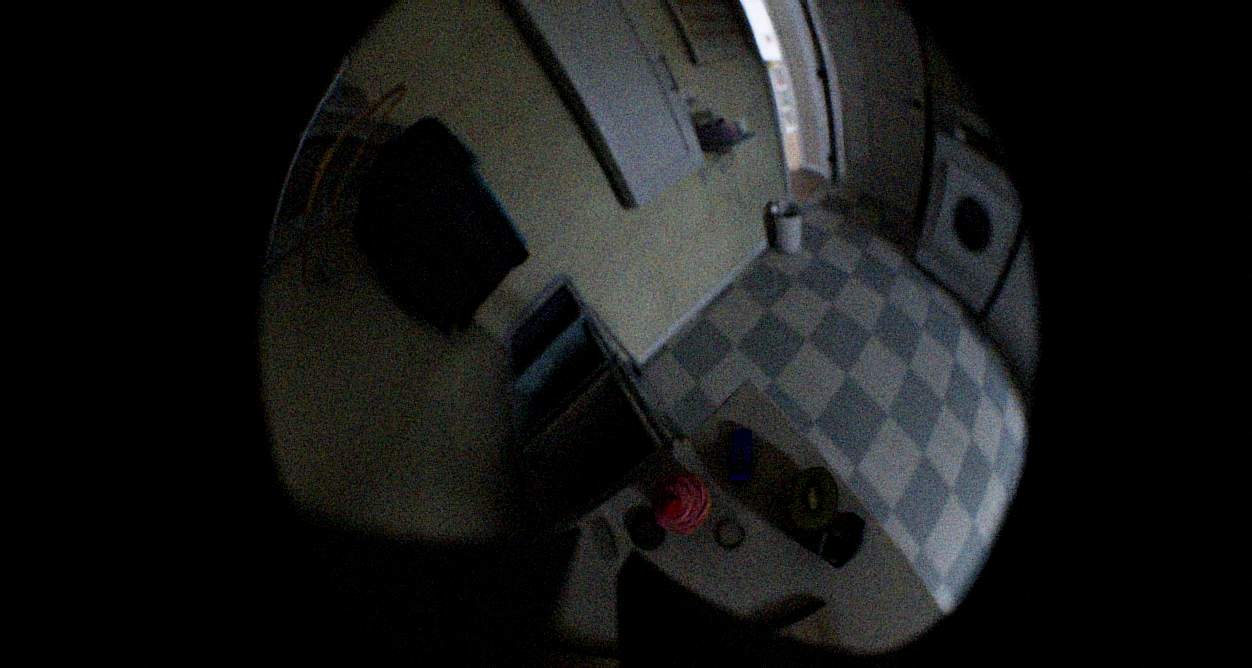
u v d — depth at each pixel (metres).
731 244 1.449
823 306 1.178
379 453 0.220
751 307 1.425
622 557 0.224
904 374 0.723
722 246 1.420
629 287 1.245
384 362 0.336
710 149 0.870
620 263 1.150
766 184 1.332
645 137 0.766
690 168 0.914
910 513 0.398
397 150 0.235
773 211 1.426
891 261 1.025
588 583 0.213
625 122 0.701
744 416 0.265
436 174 0.331
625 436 0.776
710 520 0.215
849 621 0.069
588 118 0.655
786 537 0.167
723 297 1.570
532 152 0.701
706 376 1.322
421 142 0.266
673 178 0.907
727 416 0.275
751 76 0.855
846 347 0.990
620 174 0.818
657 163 0.848
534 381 0.809
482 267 0.518
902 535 0.371
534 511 0.472
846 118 1.073
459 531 0.301
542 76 0.542
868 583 0.085
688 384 1.347
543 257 0.945
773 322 1.297
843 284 1.169
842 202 1.503
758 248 1.584
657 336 1.526
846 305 1.097
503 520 0.438
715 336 1.437
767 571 0.155
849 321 1.044
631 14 0.425
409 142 0.246
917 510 0.378
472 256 0.489
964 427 0.341
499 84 0.480
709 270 1.467
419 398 0.413
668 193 1.074
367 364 0.276
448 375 0.576
